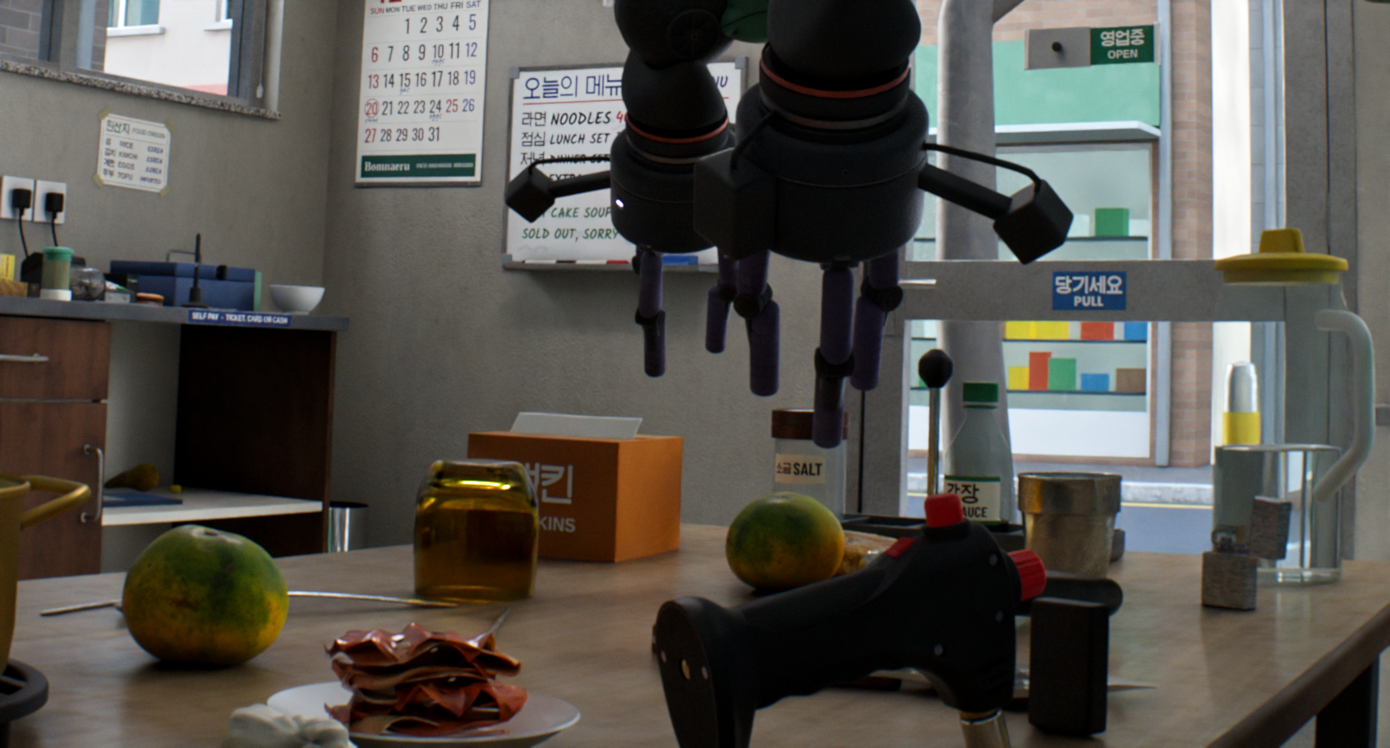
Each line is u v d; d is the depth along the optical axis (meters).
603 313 4.488
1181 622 1.137
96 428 3.542
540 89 4.659
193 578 0.887
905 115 0.822
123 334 4.251
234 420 4.293
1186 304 3.845
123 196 4.310
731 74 4.414
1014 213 0.806
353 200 4.895
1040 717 0.810
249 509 3.934
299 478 4.178
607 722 0.815
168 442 4.349
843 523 1.542
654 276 1.217
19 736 0.712
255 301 4.291
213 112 4.590
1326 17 3.785
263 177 4.733
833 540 1.267
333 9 5.009
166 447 4.342
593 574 1.345
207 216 4.548
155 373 4.330
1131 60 3.995
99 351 3.565
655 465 1.495
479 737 0.717
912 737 0.795
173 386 4.378
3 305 3.352
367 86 4.927
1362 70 3.736
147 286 3.997
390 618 1.093
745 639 0.692
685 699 0.700
